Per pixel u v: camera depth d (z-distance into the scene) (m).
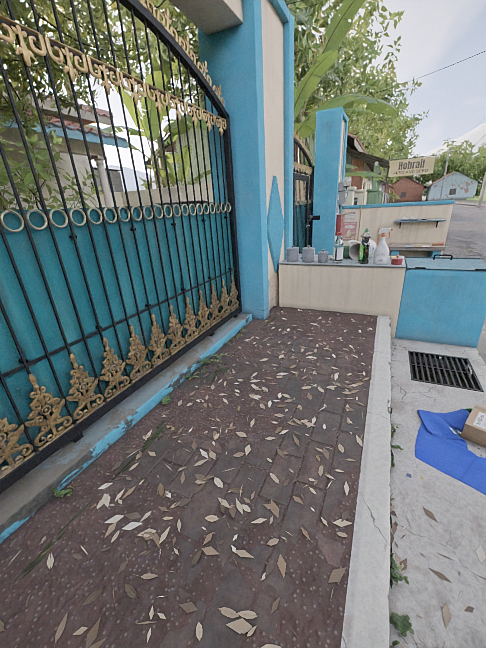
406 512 1.073
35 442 1.022
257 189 2.038
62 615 0.702
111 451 1.177
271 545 0.819
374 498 0.933
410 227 5.247
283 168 2.541
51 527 0.900
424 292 2.178
